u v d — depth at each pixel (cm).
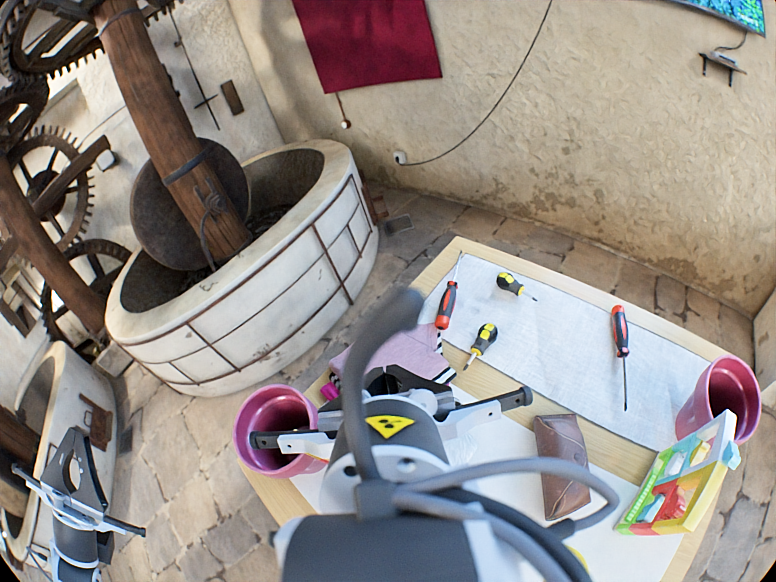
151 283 187.3
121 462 114.8
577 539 23.3
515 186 170.0
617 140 102.8
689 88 56.4
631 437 30.2
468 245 69.9
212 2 181.5
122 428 135.5
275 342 137.8
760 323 62.9
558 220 162.1
